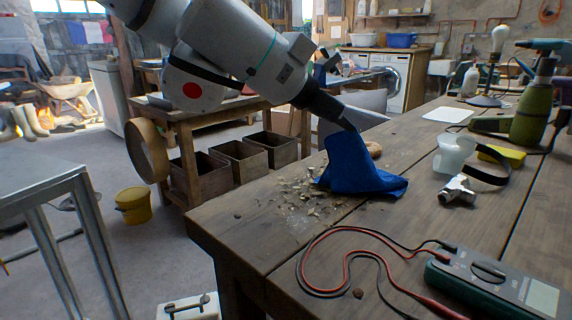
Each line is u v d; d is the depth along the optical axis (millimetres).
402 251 456
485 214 541
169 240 1848
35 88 4200
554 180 655
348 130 588
